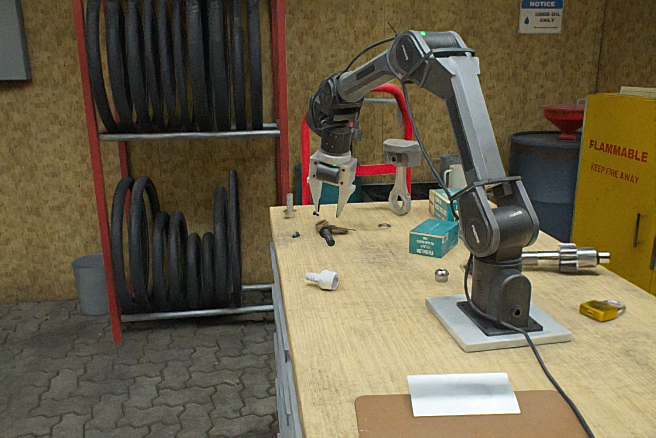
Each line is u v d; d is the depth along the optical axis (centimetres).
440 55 81.0
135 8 222.4
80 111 288.2
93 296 289.9
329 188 276.6
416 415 57.5
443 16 301.6
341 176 112.7
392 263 101.8
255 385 228.9
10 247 301.1
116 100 226.5
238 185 309.8
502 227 71.6
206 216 311.8
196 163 303.4
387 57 83.9
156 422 206.7
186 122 240.0
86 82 232.4
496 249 72.2
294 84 299.8
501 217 72.3
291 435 85.5
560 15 309.5
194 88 226.2
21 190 294.2
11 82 280.0
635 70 291.0
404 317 80.5
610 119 239.8
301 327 77.7
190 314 269.7
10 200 294.8
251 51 226.2
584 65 319.9
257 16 227.5
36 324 283.8
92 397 221.7
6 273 304.4
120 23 271.2
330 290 90.1
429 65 77.3
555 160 274.6
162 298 258.2
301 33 293.5
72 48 279.9
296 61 296.8
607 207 244.5
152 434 199.4
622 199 234.4
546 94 321.2
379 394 62.0
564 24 312.1
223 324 282.1
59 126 288.6
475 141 74.6
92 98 234.6
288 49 294.7
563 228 280.9
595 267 99.0
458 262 102.0
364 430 55.5
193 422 205.8
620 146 234.1
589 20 313.5
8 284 306.1
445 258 104.1
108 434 199.5
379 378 65.1
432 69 77.4
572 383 63.8
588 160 256.7
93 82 221.2
